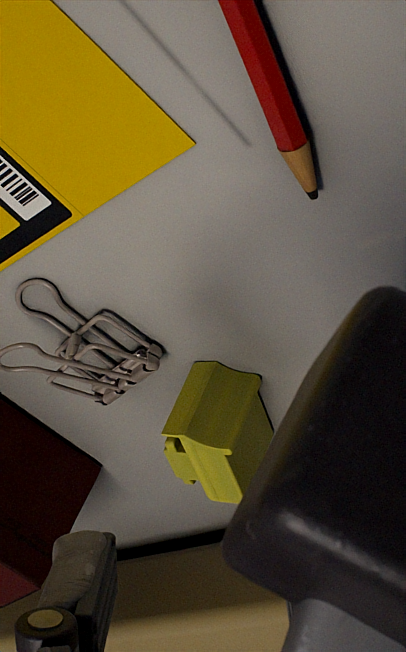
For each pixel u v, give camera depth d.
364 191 0.255
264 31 0.227
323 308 0.288
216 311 0.303
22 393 0.364
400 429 0.087
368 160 0.248
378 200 0.256
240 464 0.311
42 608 0.213
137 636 0.373
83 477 0.373
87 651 0.214
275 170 0.260
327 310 0.288
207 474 0.311
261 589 0.340
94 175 0.280
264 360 0.311
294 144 0.243
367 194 0.256
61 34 0.250
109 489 0.390
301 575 0.092
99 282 0.310
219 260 0.288
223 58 0.241
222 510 0.376
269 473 0.088
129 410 0.351
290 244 0.275
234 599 0.346
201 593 0.360
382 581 0.084
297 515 0.084
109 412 0.355
